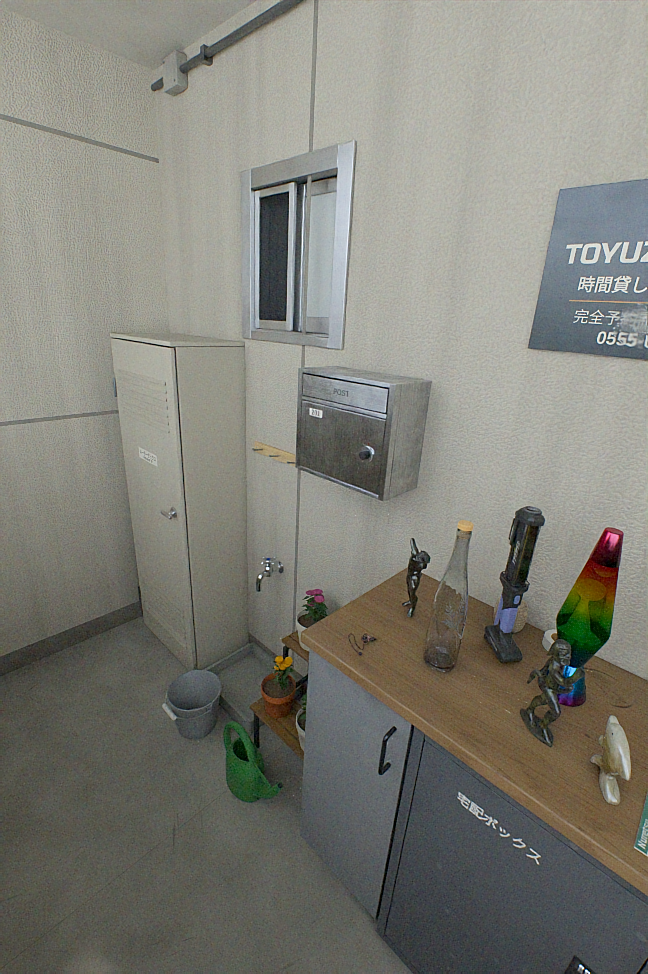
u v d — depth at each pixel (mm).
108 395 1885
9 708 1746
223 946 1116
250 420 1720
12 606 1850
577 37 770
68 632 2063
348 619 1075
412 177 1045
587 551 966
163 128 1682
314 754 1156
